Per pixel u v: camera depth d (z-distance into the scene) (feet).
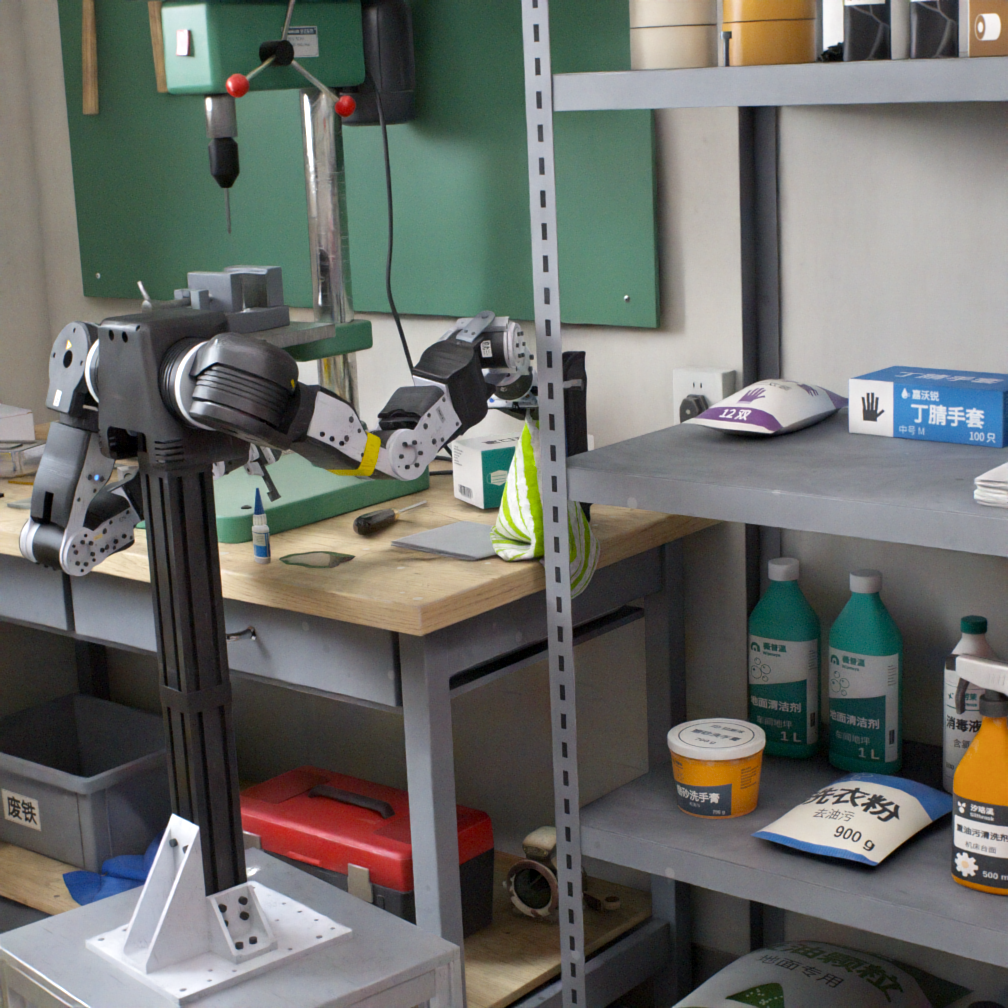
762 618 8.503
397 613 7.531
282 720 11.534
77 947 7.693
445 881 8.032
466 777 10.650
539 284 7.477
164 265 11.166
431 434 7.233
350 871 9.064
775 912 9.460
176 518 7.132
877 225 8.317
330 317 9.362
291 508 8.785
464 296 9.763
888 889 7.188
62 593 9.219
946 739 8.041
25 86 11.761
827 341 8.602
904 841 7.620
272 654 8.336
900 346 8.375
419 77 9.636
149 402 6.881
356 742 11.159
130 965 7.441
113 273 11.473
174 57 8.576
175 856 7.556
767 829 7.589
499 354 7.533
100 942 7.655
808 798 7.745
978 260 8.053
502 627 8.181
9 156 11.735
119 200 11.296
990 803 7.006
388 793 9.635
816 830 7.492
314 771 9.990
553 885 9.338
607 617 9.095
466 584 7.733
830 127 8.357
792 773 8.409
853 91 6.452
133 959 7.433
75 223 11.763
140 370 6.884
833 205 8.432
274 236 10.537
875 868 7.381
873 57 6.691
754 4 6.860
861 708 8.260
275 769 11.675
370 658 7.950
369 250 10.110
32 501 7.478
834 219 8.445
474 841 9.242
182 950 7.452
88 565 7.532
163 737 11.063
